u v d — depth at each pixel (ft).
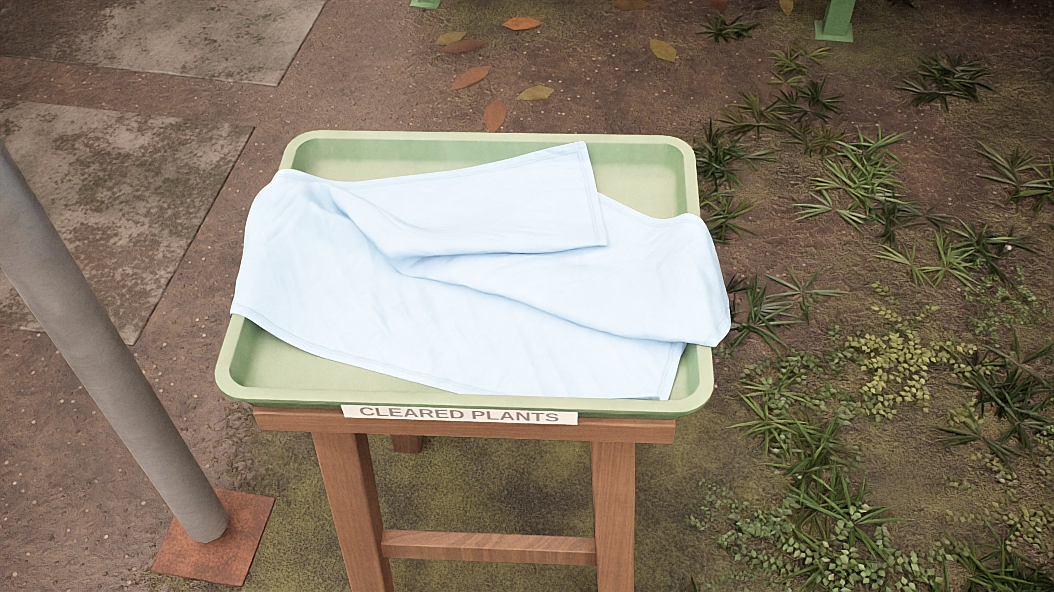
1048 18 5.470
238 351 2.196
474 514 3.605
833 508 3.579
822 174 4.714
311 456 3.783
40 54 5.515
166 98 5.244
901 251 4.380
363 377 2.223
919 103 5.008
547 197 2.546
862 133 4.896
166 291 4.355
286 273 2.371
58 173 4.866
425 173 2.656
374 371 2.233
